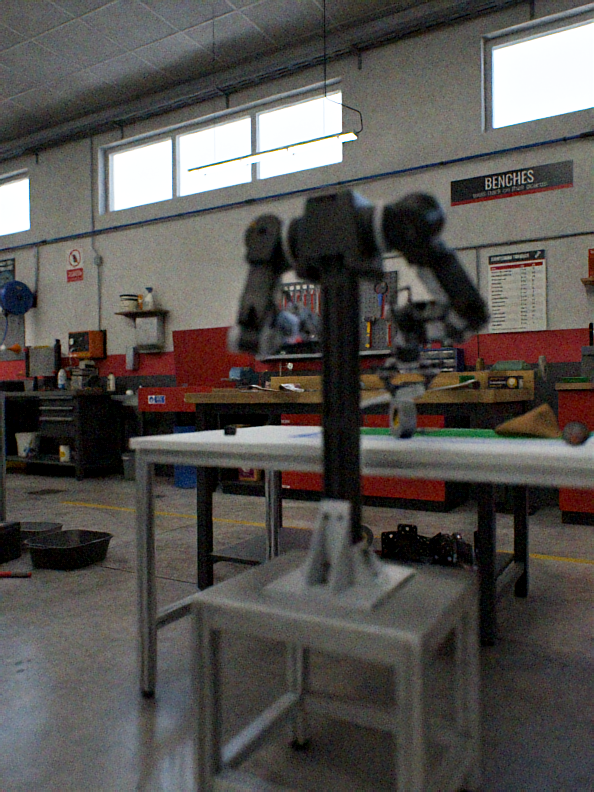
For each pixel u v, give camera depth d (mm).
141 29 5441
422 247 1162
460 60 4976
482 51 4925
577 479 1233
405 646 1002
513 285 4782
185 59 5936
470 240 4957
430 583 1265
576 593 2666
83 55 5848
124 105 6802
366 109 5385
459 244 5001
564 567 3058
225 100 6128
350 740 1559
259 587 1252
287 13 5235
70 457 6607
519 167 4764
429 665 1981
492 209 4868
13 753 1519
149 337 6491
